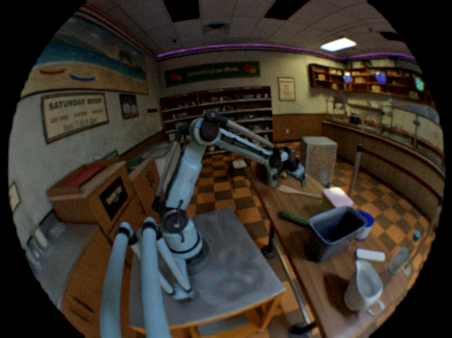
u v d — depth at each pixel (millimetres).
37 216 502
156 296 88
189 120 4598
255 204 2312
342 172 2818
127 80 2141
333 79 4386
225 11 1935
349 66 3677
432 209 702
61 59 608
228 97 4449
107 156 1641
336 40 2626
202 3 1588
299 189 875
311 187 873
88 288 463
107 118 1657
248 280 404
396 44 1013
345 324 185
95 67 1236
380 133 2151
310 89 4526
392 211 1438
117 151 1889
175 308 321
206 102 4443
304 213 680
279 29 2686
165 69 3892
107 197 954
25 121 370
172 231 394
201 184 3088
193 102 4051
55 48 418
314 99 4676
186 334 735
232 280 411
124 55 1900
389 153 1882
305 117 4913
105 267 695
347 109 4753
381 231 1246
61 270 364
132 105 2392
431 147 1290
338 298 279
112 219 965
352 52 3089
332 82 4369
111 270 106
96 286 536
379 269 291
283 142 5197
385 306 138
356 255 387
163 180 430
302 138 2292
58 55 531
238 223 658
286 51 3962
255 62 4071
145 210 1522
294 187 903
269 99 4174
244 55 3967
